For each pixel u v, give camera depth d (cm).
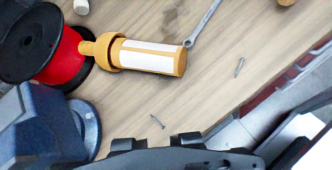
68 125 36.4
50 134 30.1
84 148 35.7
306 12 32.6
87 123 39.5
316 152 28.1
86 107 41.4
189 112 34.6
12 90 34.2
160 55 33.4
